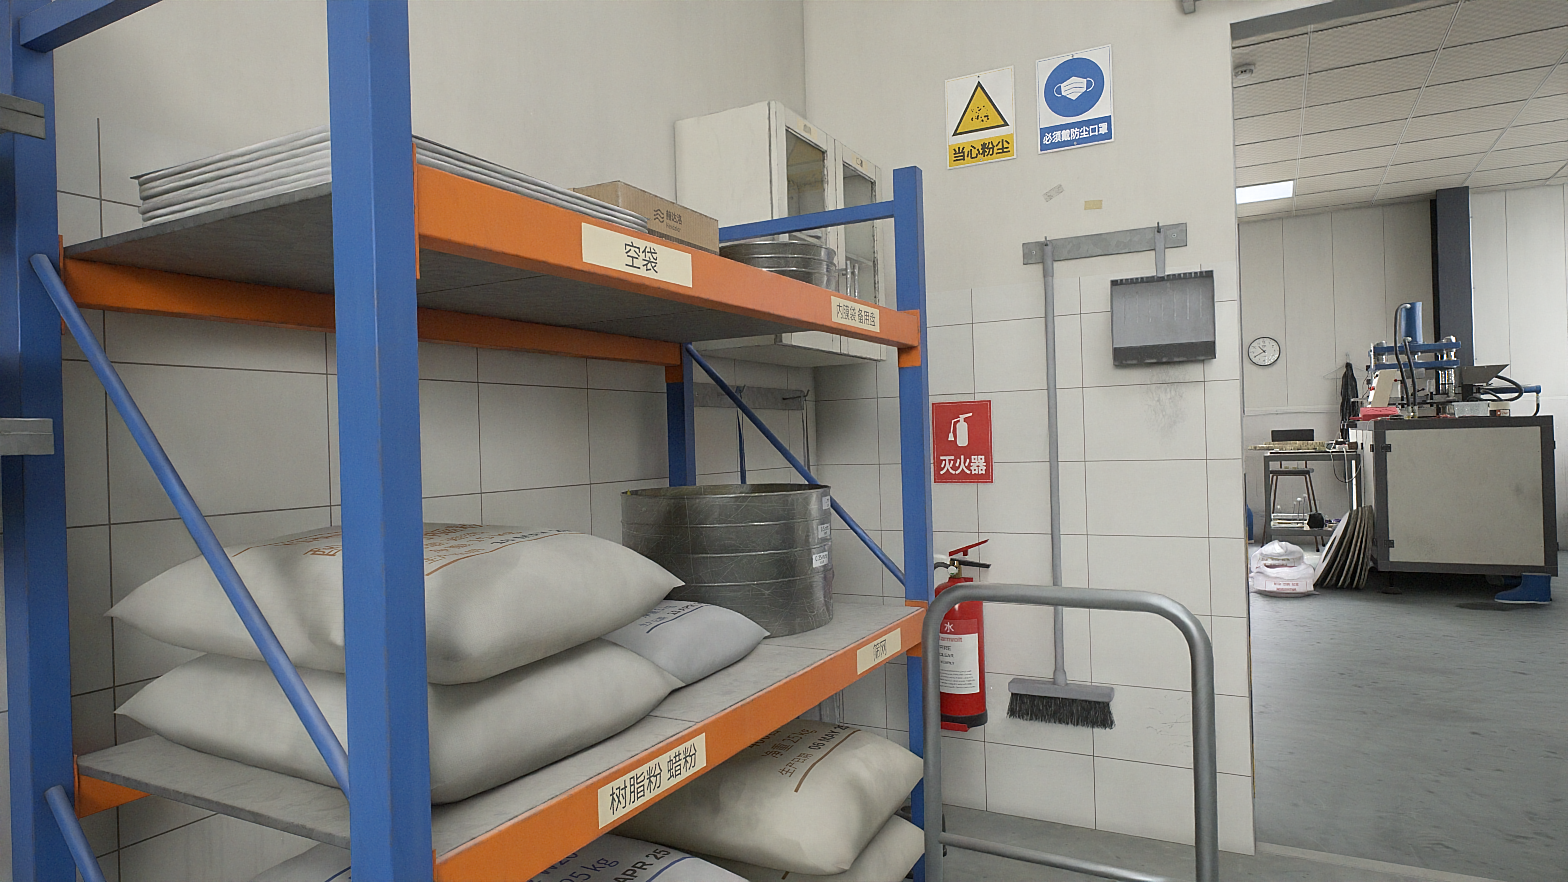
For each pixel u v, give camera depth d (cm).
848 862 134.6
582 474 190.1
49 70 101.6
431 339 147.7
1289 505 846.1
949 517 267.2
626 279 100.2
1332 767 289.1
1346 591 593.3
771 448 261.8
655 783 102.3
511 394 173.0
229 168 93.2
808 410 283.2
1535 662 406.8
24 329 99.0
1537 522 542.0
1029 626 256.6
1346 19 436.4
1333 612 528.0
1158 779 241.2
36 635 99.2
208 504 123.4
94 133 112.5
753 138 212.1
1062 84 250.1
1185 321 232.6
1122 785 245.4
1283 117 572.3
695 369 228.3
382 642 71.7
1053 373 246.0
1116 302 240.8
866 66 277.7
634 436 205.9
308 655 93.7
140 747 107.9
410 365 74.3
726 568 155.4
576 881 111.1
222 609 98.8
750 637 141.1
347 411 73.3
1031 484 255.8
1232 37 239.4
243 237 96.1
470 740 86.2
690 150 220.4
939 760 138.8
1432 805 258.2
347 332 73.2
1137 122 241.6
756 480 253.7
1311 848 234.1
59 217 109.0
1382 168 693.4
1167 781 240.1
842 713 284.2
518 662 91.9
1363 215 816.1
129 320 115.4
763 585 156.8
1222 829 234.1
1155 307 236.3
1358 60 486.0
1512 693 361.7
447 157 95.0
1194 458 236.1
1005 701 260.1
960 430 264.9
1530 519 543.6
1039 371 254.4
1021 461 257.1
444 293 133.9
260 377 130.1
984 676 253.1
